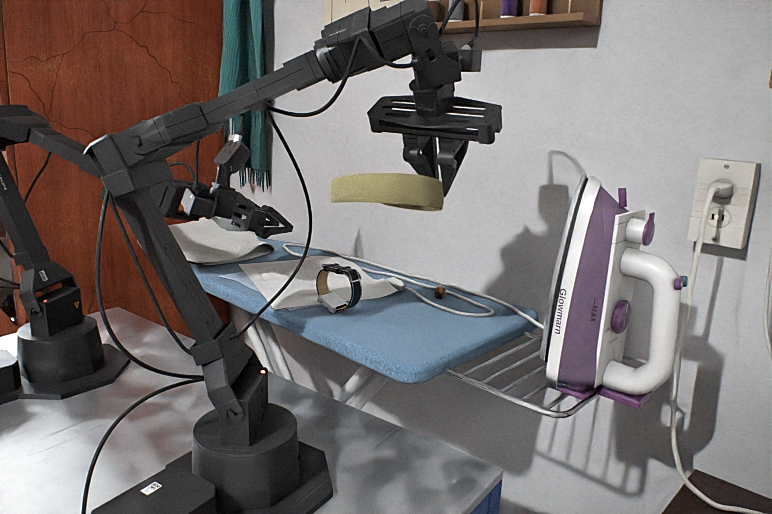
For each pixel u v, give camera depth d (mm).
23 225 928
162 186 859
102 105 1360
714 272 821
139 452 772
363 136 1267
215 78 1557
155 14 1405
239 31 1416
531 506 1106
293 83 577
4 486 685
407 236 1222
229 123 1463
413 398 1284
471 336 837
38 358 915
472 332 852
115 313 1267
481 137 619
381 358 759
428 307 951
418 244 1205
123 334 1157
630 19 846
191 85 1512
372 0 1186
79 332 950
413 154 666
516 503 1130
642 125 859
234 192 935
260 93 584
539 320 1034
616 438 964
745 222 754
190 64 1498
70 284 999
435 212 1160
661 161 848
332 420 878
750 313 796
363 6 1206
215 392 635
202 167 1583
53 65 1265
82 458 751
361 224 1314
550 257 1000
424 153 705
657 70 832
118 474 724
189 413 877
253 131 1525
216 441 665
